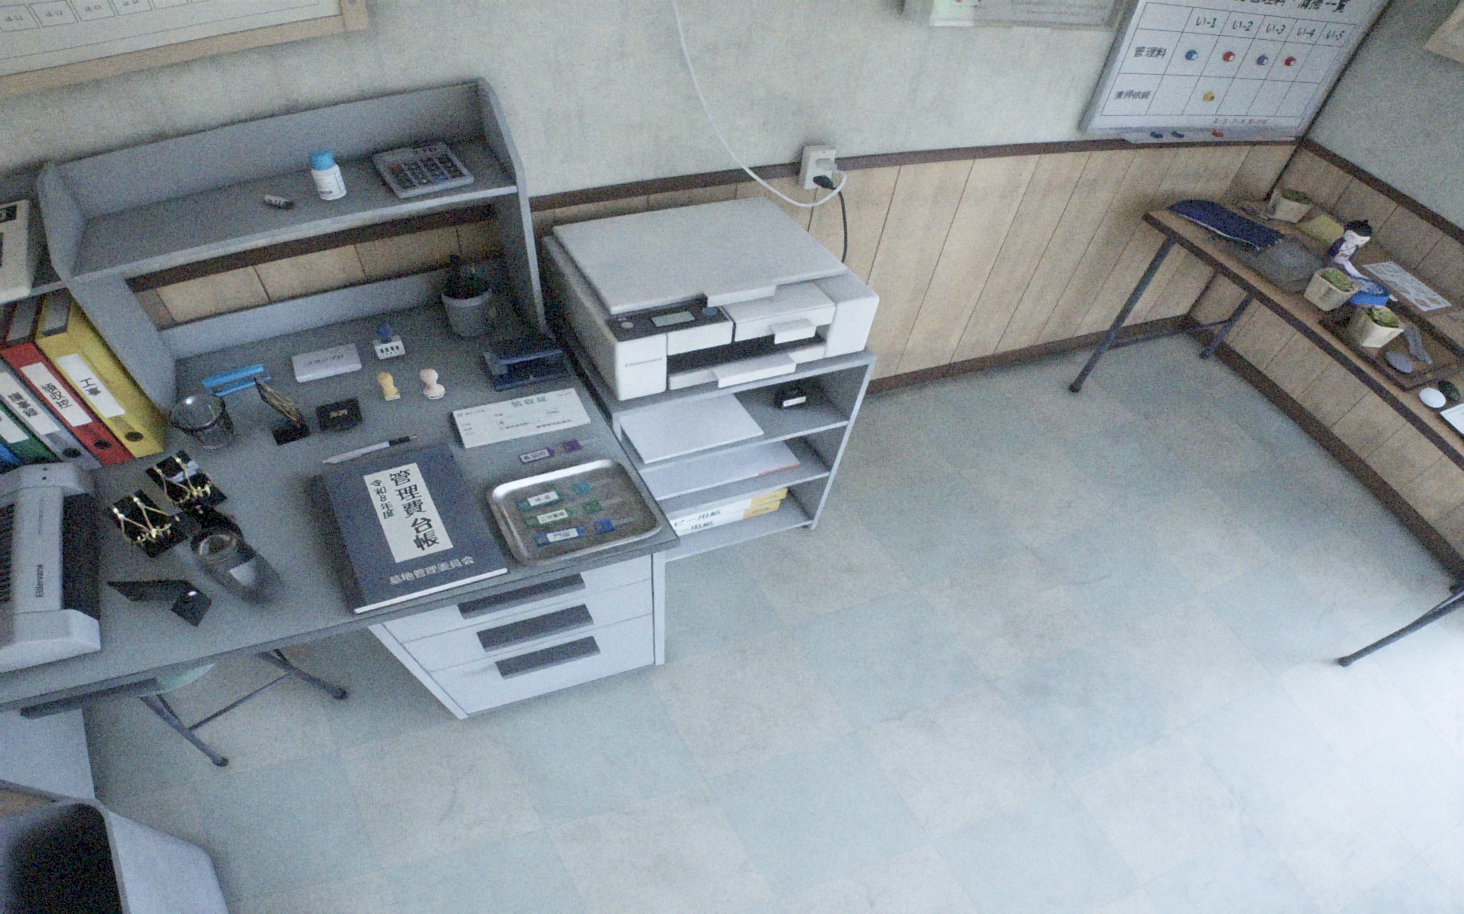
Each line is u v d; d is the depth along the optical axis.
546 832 1.397
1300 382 2.216
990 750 1.554
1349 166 1.765
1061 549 1.911
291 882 1.275
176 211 0.985
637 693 1.609
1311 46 1.510
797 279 1.230
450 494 1.079
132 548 1.005
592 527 1.079
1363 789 1.475
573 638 1.333
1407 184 1.649
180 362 1.260
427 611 1.003
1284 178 1.969
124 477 1.087
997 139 1.531
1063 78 1.427
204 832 1.320
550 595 1.079
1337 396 2.111
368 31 0.930
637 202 1.378
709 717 1.582
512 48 1.035
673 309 1.175
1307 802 1.460
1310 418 2.222
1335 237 1.776
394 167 1.034
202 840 1.308
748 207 1.358
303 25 0.863
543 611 1.195
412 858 1.337
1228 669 1.694
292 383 1.237
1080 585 1.842
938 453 2.104
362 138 1.056
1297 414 2.262
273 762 1.440
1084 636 1.747
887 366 2.149
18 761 1.137
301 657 1.606
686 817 1.435
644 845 1.392
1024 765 1.531
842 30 1.186
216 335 1.257
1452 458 1.280
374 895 1.278
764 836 1.416
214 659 0.917
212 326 1.238
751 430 1.464
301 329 1.322
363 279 1.306
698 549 1.781
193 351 1.265
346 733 1.500
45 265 0.896
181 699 1.509
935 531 1.930
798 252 1.269
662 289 1.182
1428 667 1.695
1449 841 1.381
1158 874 1.362
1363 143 1.703
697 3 1.064
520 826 1.401
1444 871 1.336
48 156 0.886
